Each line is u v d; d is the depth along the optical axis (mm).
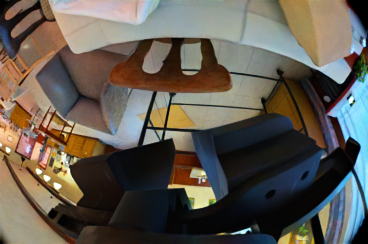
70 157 3528
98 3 146
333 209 267
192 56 1103
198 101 1674
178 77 458
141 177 55
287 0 87
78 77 809
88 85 883
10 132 2270
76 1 122
